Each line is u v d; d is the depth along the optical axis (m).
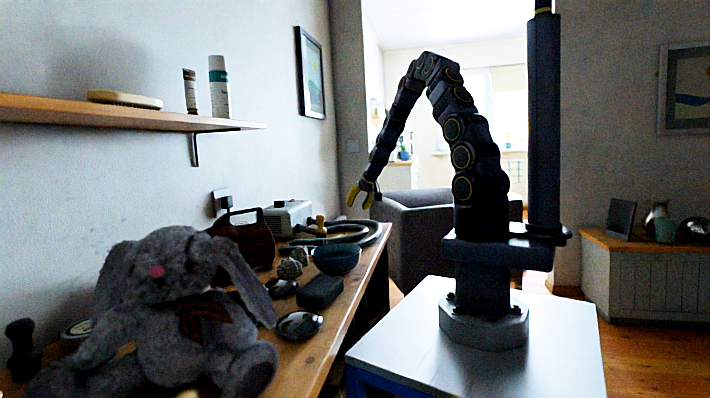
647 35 1.939
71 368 0.369
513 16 3.802
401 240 1.632
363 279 0.762
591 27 1.994
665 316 1.726
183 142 0.904
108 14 0.702
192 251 0.410
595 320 0.636
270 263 0.874
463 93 0.626
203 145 0.984
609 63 1.994
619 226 1.852
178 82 0.892
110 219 0.691
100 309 0.450
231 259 0.473
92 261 0.652
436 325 0.651
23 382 0.463
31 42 0.564
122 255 0.443
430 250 1.658
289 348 0.509
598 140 2.050
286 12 1.601
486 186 0.574
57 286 0.591
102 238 0.673
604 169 2.059
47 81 0.586
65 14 0.618
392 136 0.913
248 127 0.917
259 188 1.300
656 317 1.735
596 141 2.053
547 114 0.553
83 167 0.641
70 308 0.611
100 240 0.669
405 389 0.516
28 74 0.558
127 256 0.407
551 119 0.553
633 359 1.521
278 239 1.145
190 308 0.405
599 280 1.869
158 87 0.825
